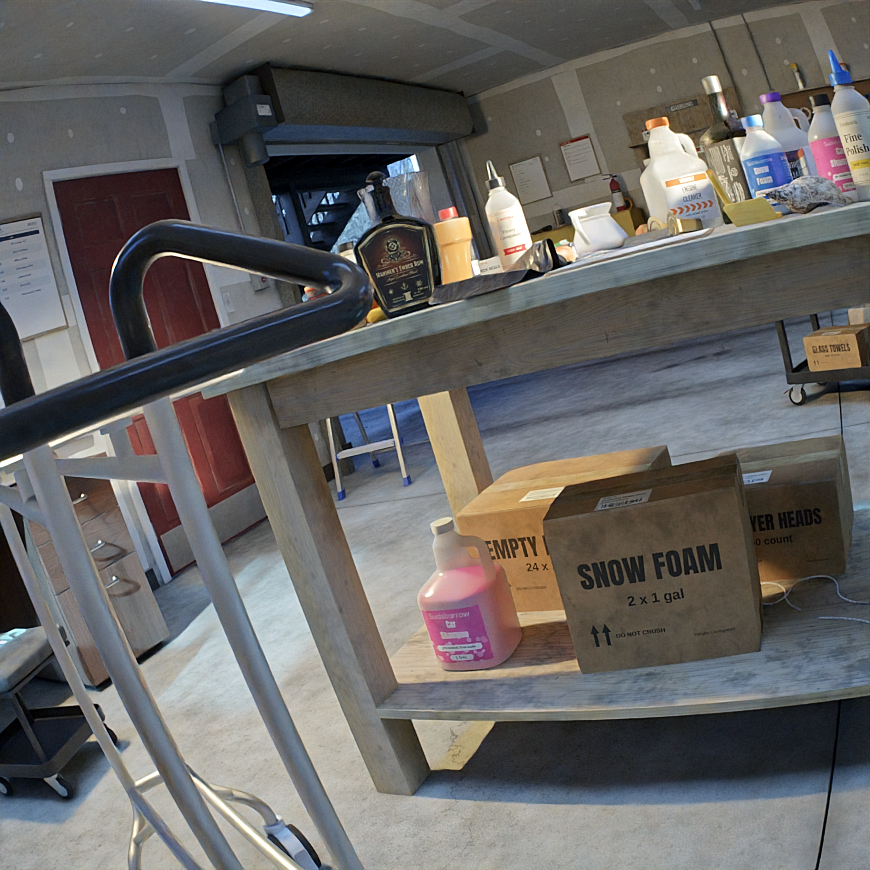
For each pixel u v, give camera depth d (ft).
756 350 16.028
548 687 4.462
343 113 16.073
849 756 3.779
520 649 5.050
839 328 10.730
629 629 4.290
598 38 19.196
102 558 8.517
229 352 1.550
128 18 9.702
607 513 4.148
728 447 10.240
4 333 1.744
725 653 4.110
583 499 4.416
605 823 4.085
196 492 2.084
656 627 4.225
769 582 4.739
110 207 11.995
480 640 4.864
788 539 4.622
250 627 2.170
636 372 17.664
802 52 18.053
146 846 4.888
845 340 10.231
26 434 1.295
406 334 3.782
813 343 10.743
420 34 15.505
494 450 14.333
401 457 13.705
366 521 12.209
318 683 7.082
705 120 20.050
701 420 11.997
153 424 2.027
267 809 4.304
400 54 16.642
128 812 5.415
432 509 11.777
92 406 1.376
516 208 4.386
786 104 18.783
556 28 17.436
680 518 4.002
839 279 2.925
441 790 4.916
